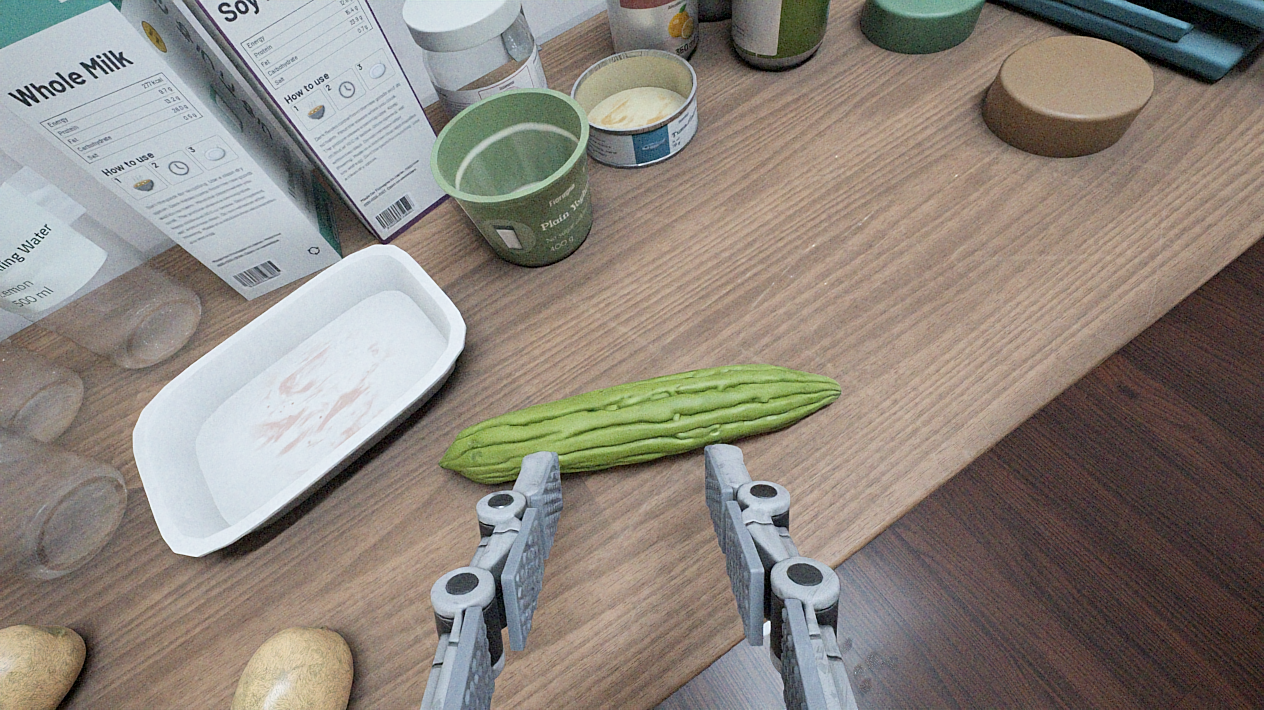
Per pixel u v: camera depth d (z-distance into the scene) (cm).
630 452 25.0
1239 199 29.0
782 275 31.5
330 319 34.9
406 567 27.0
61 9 23.0
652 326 31.3
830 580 13.4
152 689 26.2
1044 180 31.7
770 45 38.2
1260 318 111.4
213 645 26.7
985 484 105.2
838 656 12.2
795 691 11.3
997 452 107.6
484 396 31.0
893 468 25.4
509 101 33.0
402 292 35.1
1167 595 92.2
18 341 40.0
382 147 33.8
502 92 32.8
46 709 24.9
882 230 31.9
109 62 25.0
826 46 40.6
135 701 26.1
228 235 33.6
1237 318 112.2
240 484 30.5
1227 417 103.7
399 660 25.0
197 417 32.5
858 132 35.9
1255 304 113.0
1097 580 94.8
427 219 38.8
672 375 26.1
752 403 24.9
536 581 16.7
